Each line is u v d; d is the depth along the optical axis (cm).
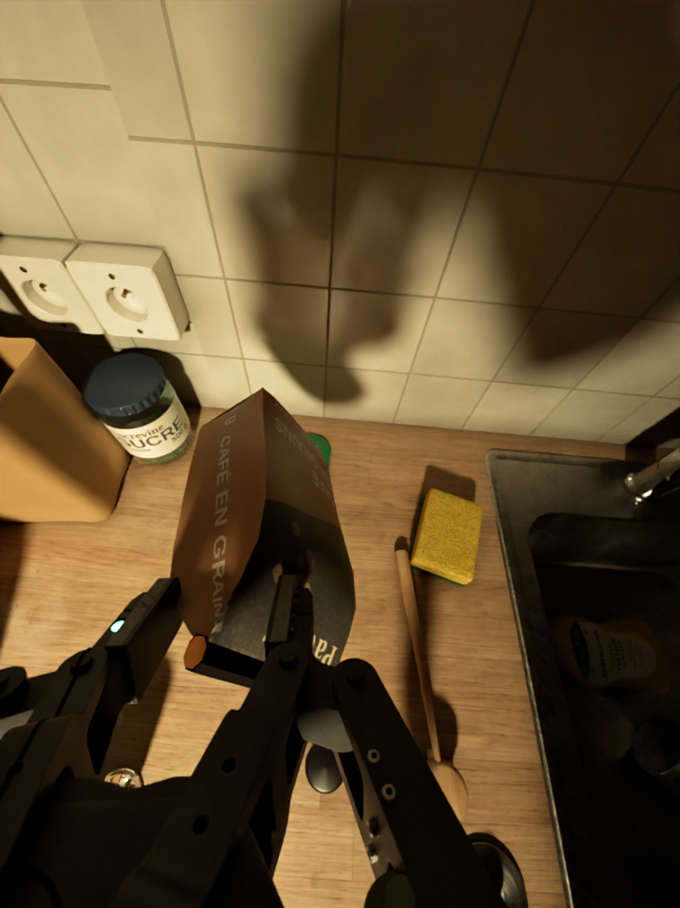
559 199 26.4
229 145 25.0
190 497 18.0
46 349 44.3
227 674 11.7
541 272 31.3
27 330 41.7
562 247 29.3
